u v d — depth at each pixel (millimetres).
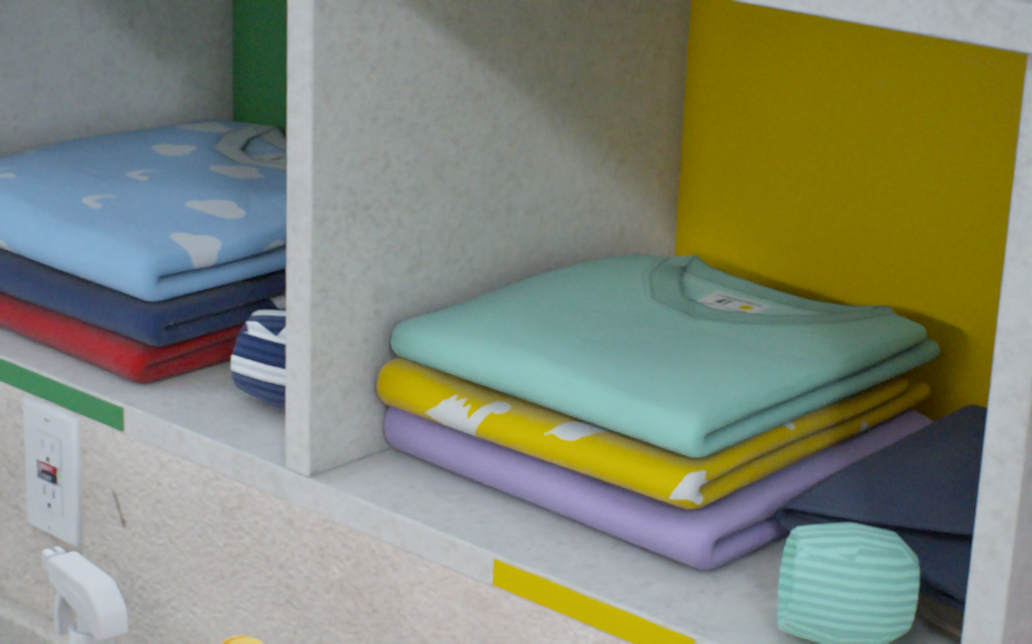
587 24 1226
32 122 1452
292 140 1097
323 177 1100
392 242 1149
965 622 894
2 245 1321
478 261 1205
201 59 1548
